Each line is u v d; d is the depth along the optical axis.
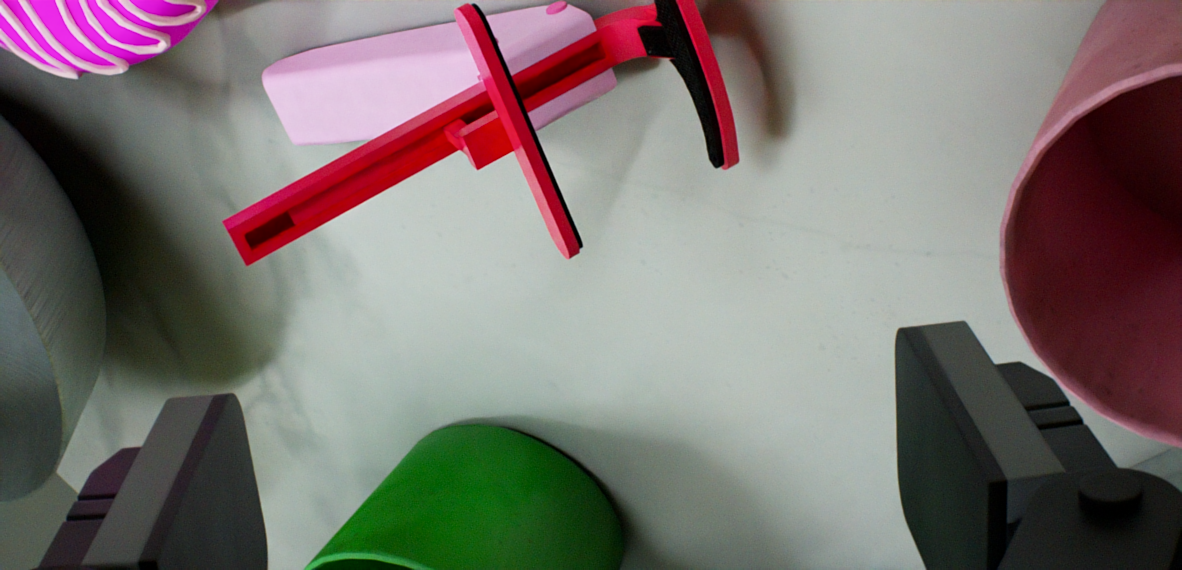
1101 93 0.234
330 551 0.393
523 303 0.398
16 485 0.448
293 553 0.507
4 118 0.413
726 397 0.387
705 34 0.312
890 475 0.380
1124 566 0.105
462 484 0.403
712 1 0.326
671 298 0.376
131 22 0.349
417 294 0.412
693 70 0.316
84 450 0.526
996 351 0.345
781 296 0.362
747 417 0.388
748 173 0.347
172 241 0.442
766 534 0.410
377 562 0.443
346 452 0.463
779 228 0.352
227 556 0.147
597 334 0.393
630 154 0.357
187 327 0.461
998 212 0.325
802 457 0.388
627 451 0.413
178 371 0.476
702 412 0.394
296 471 0.479
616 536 0.423
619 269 0.378
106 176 0.438
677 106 0.344
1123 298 0.286
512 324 0.404
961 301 0.342
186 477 0.138
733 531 0.414
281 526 0.500
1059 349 0.269
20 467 0.454
